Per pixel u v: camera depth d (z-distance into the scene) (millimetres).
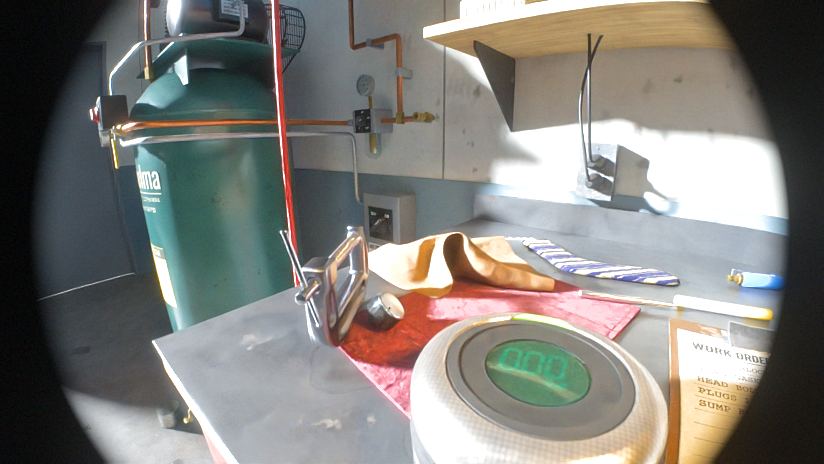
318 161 1319
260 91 969
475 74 825
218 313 988
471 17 529
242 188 939
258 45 850
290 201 766
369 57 1031
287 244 259
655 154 619
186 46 785
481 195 880
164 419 1207
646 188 644
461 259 472
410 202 1019
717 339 323
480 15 519
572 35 549
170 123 698
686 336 335
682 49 541
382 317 352
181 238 911
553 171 760
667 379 280
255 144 944
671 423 227
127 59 680
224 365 316
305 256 1540
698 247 594
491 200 865
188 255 926
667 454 201
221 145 879
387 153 1075
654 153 620
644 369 182
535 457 132
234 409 261
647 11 402
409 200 1014
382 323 354
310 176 1370
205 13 782
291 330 381
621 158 662
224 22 818
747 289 441
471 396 169
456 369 190
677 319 374
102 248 2603
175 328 1044
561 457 131
